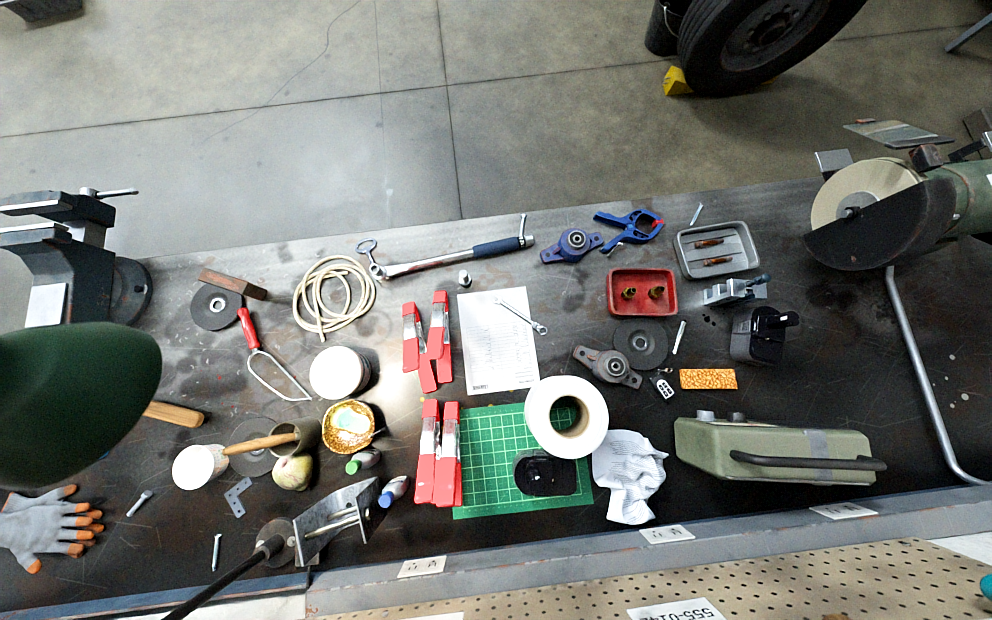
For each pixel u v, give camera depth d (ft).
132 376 0.986
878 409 2.447
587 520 2.320
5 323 5.724
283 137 6.426
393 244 2.775
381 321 2.639
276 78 6.720
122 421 0.955
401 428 2.466
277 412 2.503
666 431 2.436
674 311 2.523
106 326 1.049
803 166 6.136
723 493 2.344
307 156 6.330
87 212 2.490
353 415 2.456
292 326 2.640
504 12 6.991
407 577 1.915
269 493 2.386
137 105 6.630
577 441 2.097
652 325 2.568
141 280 2.676
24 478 0.862
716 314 2.612
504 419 2.462
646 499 2.324
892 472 2.357
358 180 6.207
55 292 2.308
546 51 6.764
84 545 2.332
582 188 6.106
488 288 2.683
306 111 6.544
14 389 0.822
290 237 5.985
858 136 6.251
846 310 2.604
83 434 0.896
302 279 2.722
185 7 7.143
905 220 1.924
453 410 2.368
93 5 7.191
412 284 2.699
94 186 6.260
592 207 2.820
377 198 6.123
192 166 6.320
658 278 2.667
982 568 1.570
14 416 0.819
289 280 2.721
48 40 7.008
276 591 2.114
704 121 6.367
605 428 2.115
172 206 6.149
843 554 1.792
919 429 2.414
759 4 4.769
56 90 6.735
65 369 0.890
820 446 1.927
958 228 2.070
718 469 1.931
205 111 6.577
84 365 0.920
